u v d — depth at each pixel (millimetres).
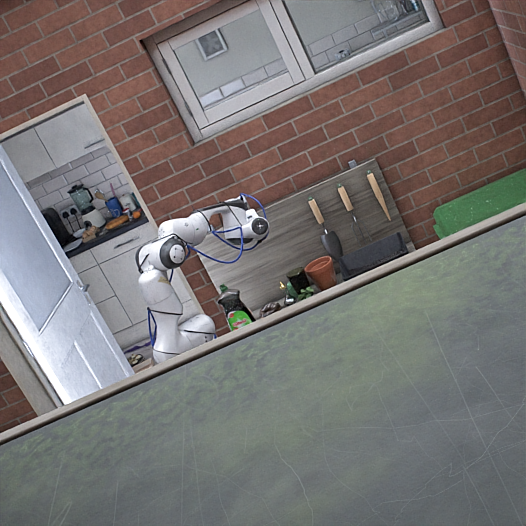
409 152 3647
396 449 414
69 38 3453
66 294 4703
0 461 573
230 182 3659
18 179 4739
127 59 3486
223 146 3610
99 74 3500
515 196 3354
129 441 525
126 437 530
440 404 429
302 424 464
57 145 6471
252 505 424
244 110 3637
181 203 3679
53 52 3467
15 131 3559
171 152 3610
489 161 3672
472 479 376
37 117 3544
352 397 465
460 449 395
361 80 3547
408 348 483
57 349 4299
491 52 3532
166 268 2980
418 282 540
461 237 563
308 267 3698
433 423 419
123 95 3530
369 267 3629
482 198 3493
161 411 539
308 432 455
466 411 416
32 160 6498
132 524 452
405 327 502
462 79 3561
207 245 3709
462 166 3675
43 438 575
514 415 399
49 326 4324
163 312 2969
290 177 3662
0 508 522
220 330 3866
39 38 3448
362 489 400
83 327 4731
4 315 4024
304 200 3664
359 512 388
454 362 453
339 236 3719
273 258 3738
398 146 3638
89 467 519
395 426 429
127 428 539
